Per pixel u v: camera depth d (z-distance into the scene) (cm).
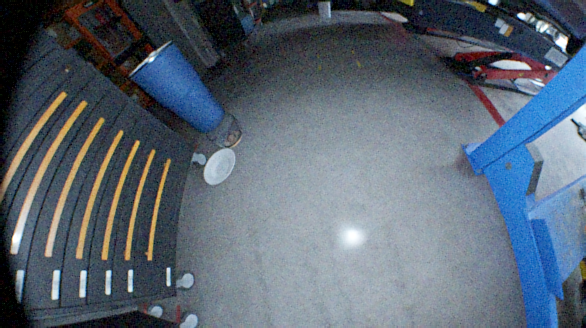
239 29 146.9
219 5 105.7
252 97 116.2
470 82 126.8
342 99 110.4
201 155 84.9
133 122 35.1
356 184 84.0
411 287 63.9
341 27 186.6
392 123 100.9
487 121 106.4
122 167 31.2
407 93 114.7
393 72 127.6
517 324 49.0
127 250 27.7
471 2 56.9
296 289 63.7
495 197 78.0
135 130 36.6
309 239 73.1
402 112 105.4
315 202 80.3
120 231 27.6
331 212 78.3
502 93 128.4
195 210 77.3
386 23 201.3
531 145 53.2
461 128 101.3
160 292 36.9
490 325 51.8
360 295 63.1
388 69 129.6
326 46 153.1
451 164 89.0
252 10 242.0
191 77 66.1
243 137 98.2
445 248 70.4
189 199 80.1
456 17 65.2
